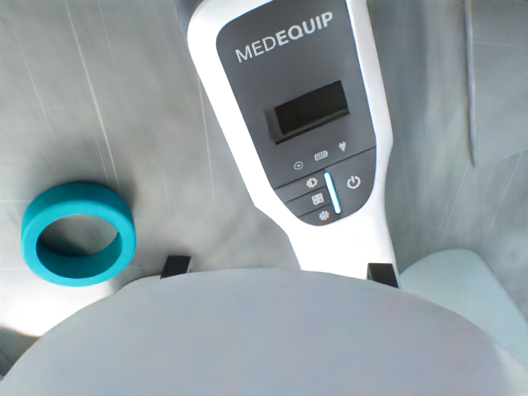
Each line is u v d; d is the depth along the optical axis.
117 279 0.340
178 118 0.289
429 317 0.070
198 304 0.067
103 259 0.320
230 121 0.231
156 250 0.335
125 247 0.307
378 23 0.286
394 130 0.327
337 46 0.221
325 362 0.058
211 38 0.208
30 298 0.333
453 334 0.068
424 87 0.315
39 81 0.261
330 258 0.283
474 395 0.059
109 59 0.263
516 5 0.292
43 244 0.313
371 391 0.055
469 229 0.392
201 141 0.300
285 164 0.248
